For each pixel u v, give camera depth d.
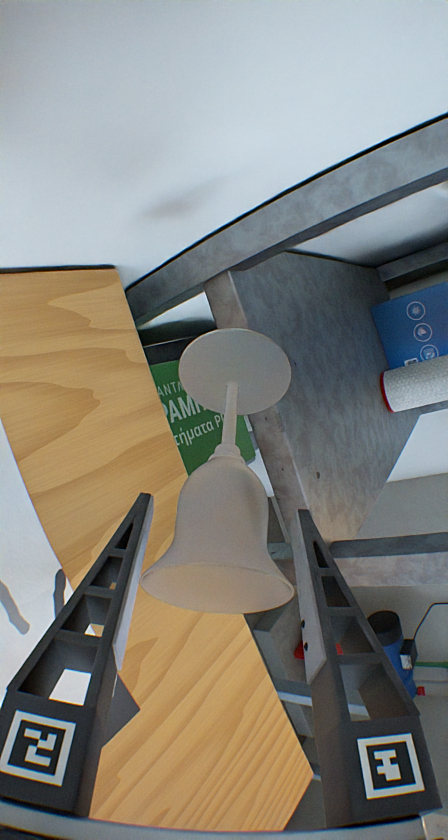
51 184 0.159
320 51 0.122
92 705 0.069
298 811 1.262
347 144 0.212
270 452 0.330
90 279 0.271
